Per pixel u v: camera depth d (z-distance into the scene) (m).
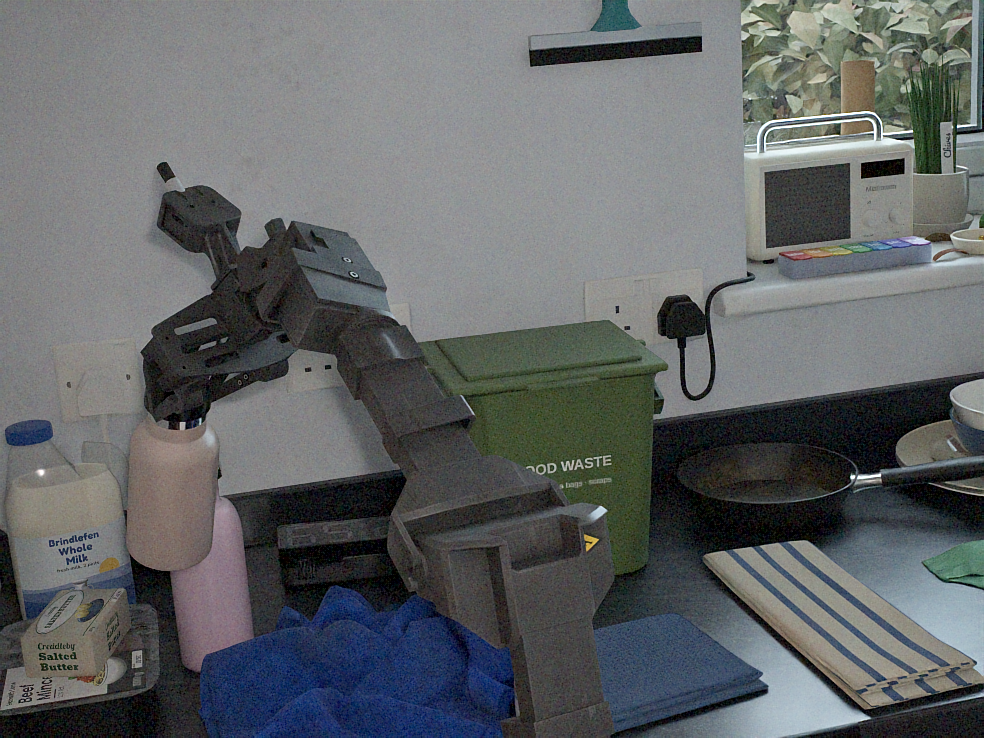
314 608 1.535
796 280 1.807
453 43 1.650
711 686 1.300
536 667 0.782
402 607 1.361
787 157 1.871
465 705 1.310
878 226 1.920
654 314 1.775
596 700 0.795
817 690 1.304
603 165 1.726
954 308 1.888
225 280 1.101
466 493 0.860
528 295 1.740
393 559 0.850
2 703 1.263
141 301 1.629
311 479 1.725
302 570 1.603
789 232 1.890
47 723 1.262
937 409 1.895
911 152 1.911
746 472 1.795
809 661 1.356
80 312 1.615
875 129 1.931
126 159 1.590
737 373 1.832
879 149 1.899
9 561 1.640
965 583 1.492
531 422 1.488
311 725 1.230
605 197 1.736
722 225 1.781
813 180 1.881
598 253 1.750
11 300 1.594
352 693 1.281
